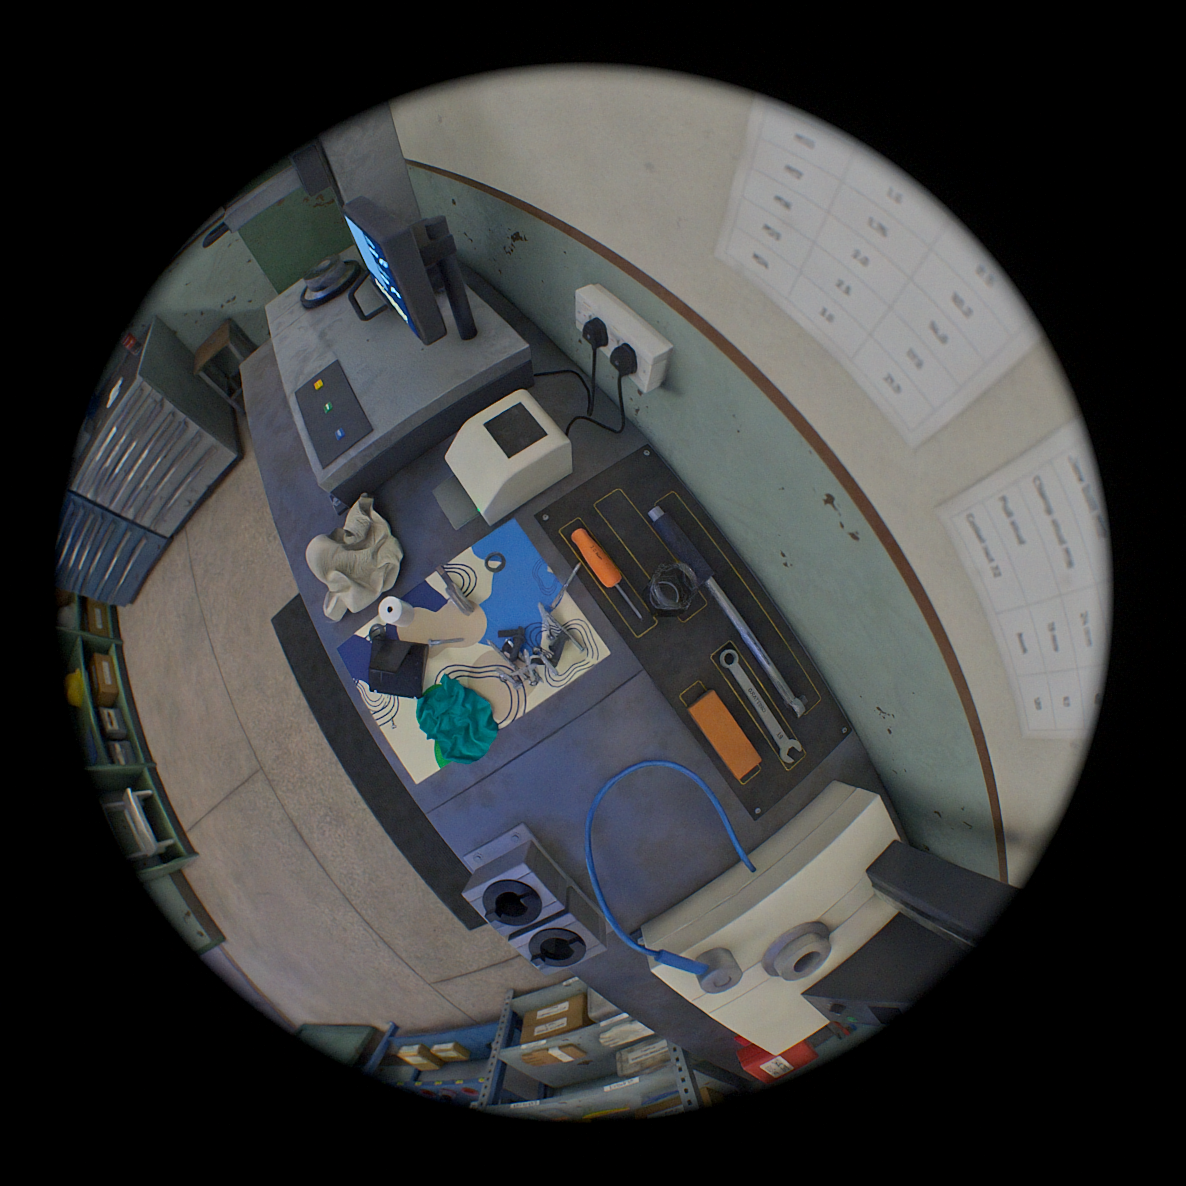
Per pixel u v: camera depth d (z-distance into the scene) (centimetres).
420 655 66.0
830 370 31.3
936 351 19.1
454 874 138.5
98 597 119.2
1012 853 26.2
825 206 17.3
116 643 145.2
